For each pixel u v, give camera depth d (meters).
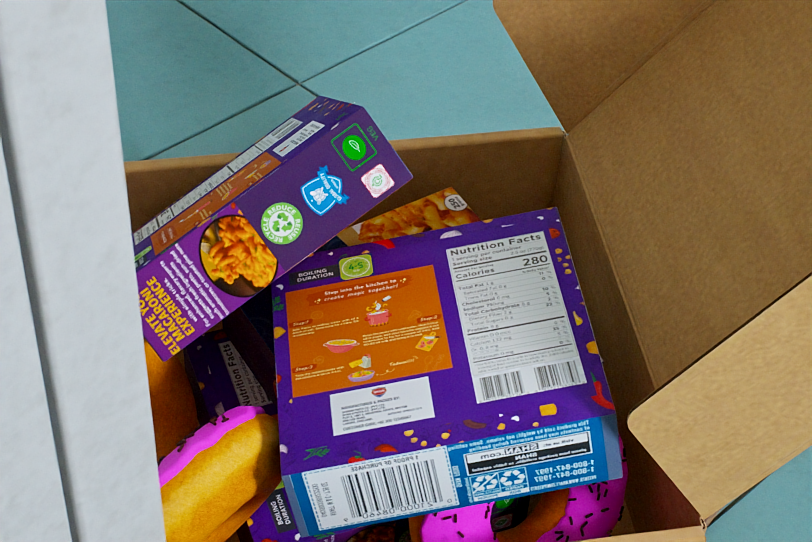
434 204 0.773
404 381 0.623
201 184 0.759
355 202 0.653
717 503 0.631
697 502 0.628
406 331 0.645
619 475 0.614
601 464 0.609
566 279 0.653
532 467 0.606
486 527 0.662
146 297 0.642
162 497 0.593
